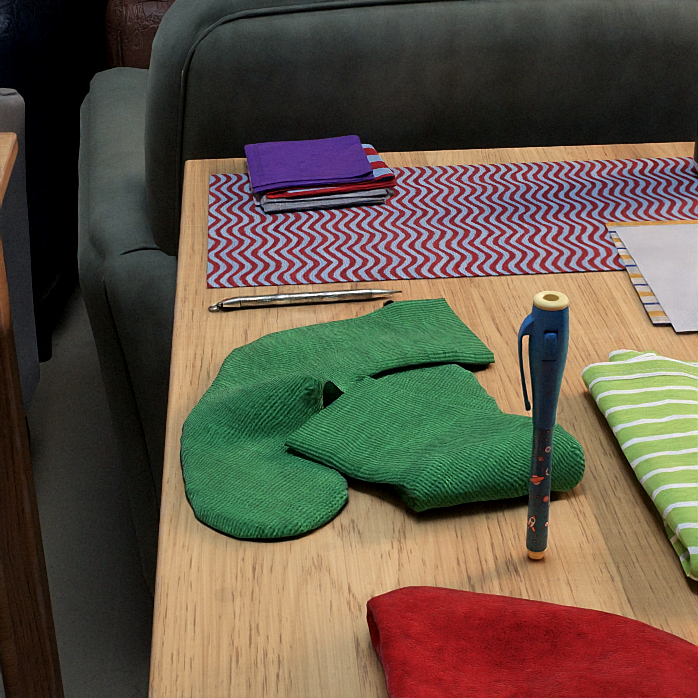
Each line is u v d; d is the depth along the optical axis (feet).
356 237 3.598
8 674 3.898
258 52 4.074
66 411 7.729
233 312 3.253
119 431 4.992
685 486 2.477
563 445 2.579
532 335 2.228
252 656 2.226
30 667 4.245
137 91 5.998
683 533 2.376
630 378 2.837
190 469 2.644
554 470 2.560
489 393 2.924
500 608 2.197
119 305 4.570
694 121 4.436
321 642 2.254
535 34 4.166
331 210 3.752
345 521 2.539
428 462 2.548
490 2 4.136
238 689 2.160
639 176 3.939
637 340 3.116
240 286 3.365
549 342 2.211
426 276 3.397
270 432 2.733
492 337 3.135
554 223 3.660
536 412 2.294
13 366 3.832
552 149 4.135
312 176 3.810
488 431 2.634
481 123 4.285
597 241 3.560
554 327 2.205
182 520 2.546
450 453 2.561
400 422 2.725
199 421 2.774
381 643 2.146
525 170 3.986
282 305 3.281
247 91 4.128
